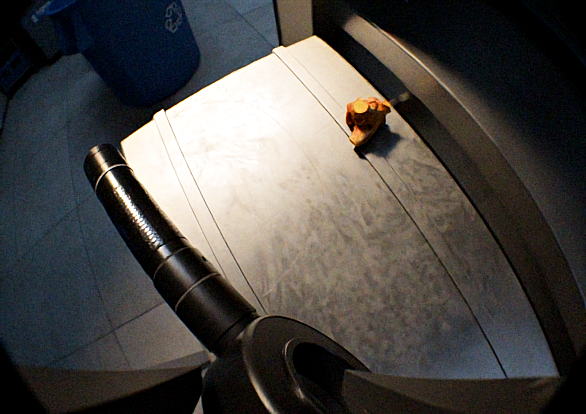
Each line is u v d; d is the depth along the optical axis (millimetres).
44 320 1014
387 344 199
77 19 704
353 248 227
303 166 255
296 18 327
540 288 203
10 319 1009
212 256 233
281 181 251
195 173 260
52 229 1189
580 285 142
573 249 153
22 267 1123
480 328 193
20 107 1644
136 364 947
